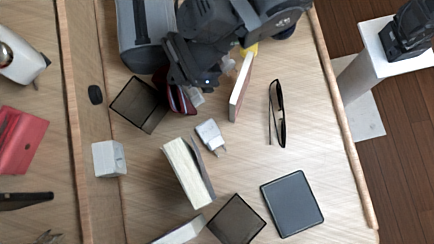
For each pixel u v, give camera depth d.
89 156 0.557
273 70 0.706
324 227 0.638
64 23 0.579
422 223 1.442
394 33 0.857
